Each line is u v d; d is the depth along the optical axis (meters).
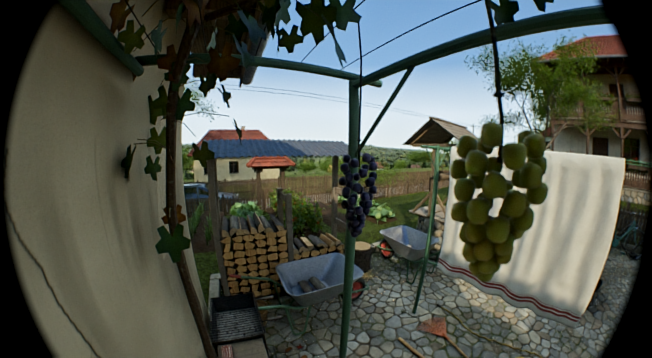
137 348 0.282
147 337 0.353
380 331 1.878
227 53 0.469
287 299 2.448
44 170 0.122
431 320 1.892
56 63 0.111
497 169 0.168
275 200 5.421
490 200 0.172
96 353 0.140
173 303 0.652
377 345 1.678
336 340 1.776
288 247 2.411
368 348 1.652
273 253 2.326
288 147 2.444
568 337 0.869
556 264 0.708
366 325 1.983
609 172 0.429
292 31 0.461
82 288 0.175
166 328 0.502
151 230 0.588
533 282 0.841
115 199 0.360
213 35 0.420
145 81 0.510
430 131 3.522
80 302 0.157
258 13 0.637
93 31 0.162
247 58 0.383
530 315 1.480
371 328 1.933
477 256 0.144
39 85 0.087
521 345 1.146
